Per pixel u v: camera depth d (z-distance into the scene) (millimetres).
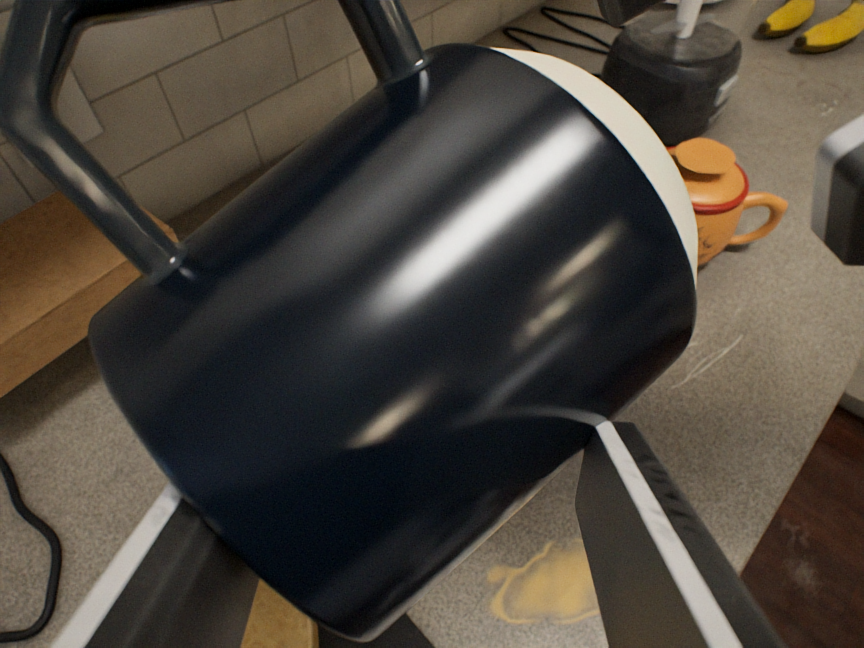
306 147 93
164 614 58
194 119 574
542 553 392
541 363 79
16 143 72
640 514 73
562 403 83
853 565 1225
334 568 73
